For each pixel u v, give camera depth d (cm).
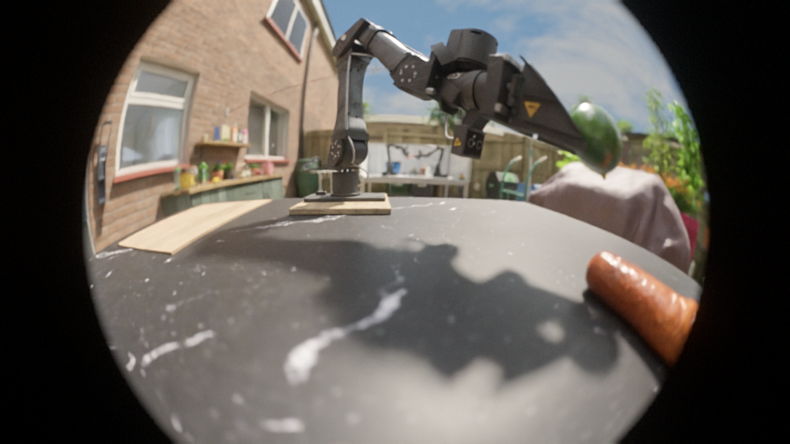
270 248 20.0
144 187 54.2
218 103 126.6
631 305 5.3
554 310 10.2
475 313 11.3
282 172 318.2
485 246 22.6
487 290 13.8
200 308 8.3
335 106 653.2
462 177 261.3
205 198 95.9
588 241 22.9
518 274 15.7
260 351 7.1
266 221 30.7
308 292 13.1
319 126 503.9
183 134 94.1
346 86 32.8
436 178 257.1
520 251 20.8
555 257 18.5
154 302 5.9
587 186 59.6
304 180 358.7
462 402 5.5
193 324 6.7
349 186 42.3
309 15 248.1
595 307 8.9
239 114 170.2
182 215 31.9
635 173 36.8
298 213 35.4
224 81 122.0
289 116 315.4
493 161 436.6
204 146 123.6
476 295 13.3
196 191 84.3
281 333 8.8
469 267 17.6
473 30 16.3
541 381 5.4
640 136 155.3
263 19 127.7
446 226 30.6
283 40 202.3
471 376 6.8
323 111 520.7
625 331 5.1
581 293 11.1
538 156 439.0
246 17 94.7
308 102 394.3
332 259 18.6
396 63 25.5
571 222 35.6
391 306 12.3
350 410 5.2
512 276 15.5
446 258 19.5
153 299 6.1
